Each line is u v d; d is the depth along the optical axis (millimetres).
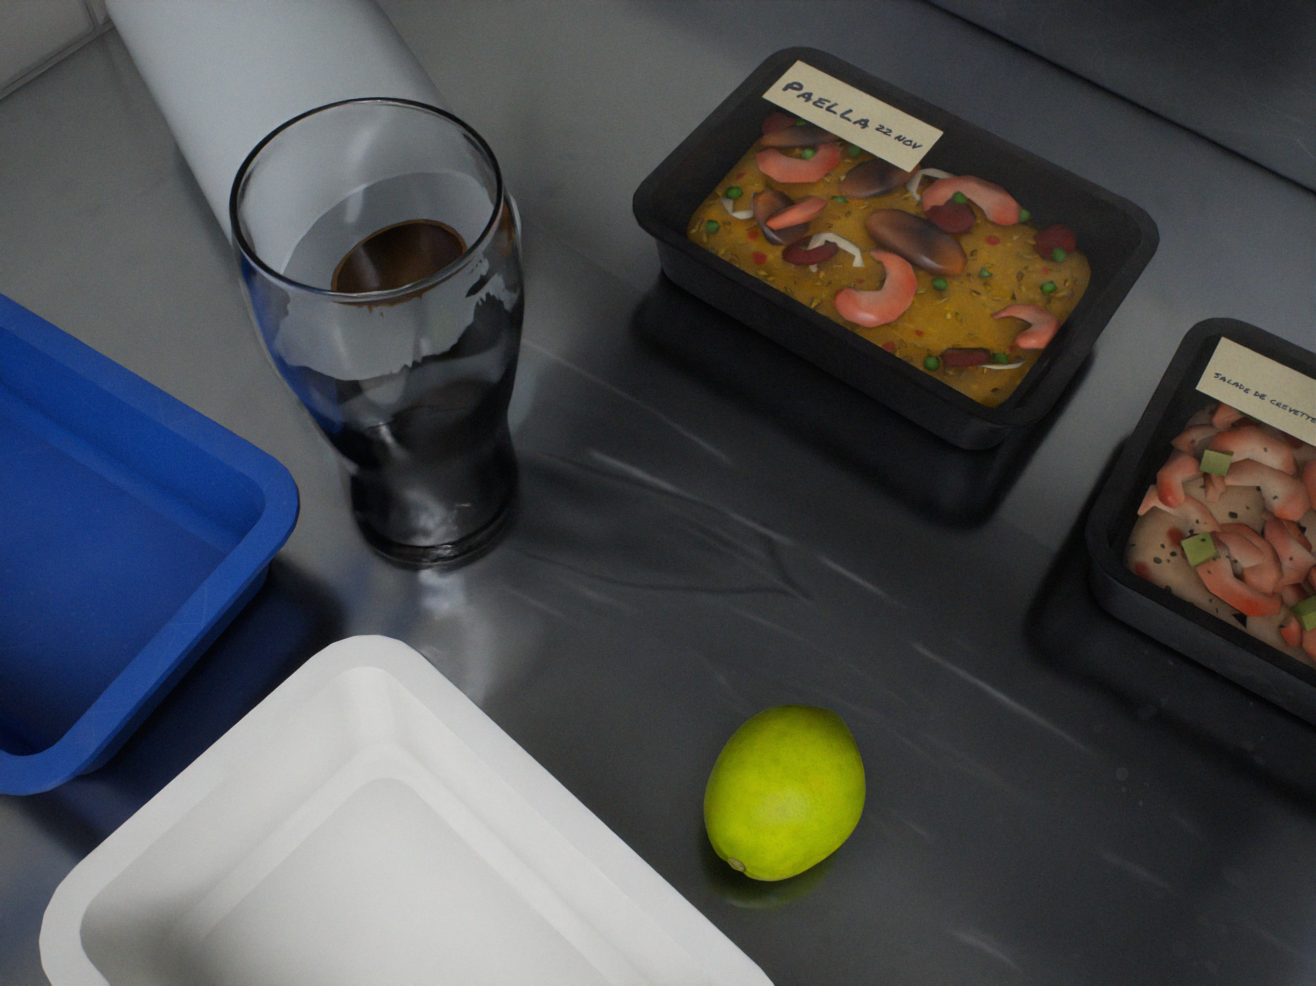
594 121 599
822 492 495
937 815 429
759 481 497
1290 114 567
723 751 408
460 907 408
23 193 566
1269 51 553
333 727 409
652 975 386
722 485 496
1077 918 413
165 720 440
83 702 441
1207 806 433
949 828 427
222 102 470
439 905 408
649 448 504
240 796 390
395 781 429
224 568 415
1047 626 467
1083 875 420
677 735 442
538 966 400
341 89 457
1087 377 528
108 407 460
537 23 634
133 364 519
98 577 466
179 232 556
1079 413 518
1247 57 562
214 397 511
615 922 382
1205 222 575
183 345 524
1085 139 601
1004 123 605
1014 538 486
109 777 429
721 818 393
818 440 508
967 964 404
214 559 472
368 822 422
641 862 369
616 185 578
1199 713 451
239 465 436
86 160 578
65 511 481
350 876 413
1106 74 612
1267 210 580
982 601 472
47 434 497
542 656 456
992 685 455
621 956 396
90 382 454
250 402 510
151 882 377
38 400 491
